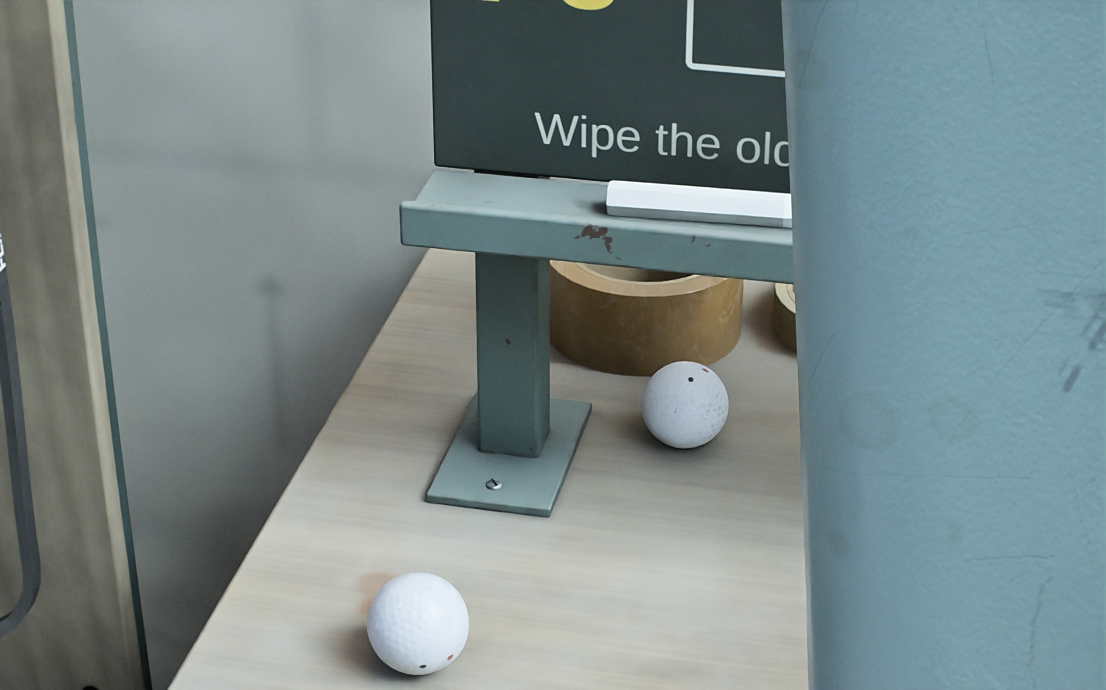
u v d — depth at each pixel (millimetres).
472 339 1135
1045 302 110
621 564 953
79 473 1049
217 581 1456
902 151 115
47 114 951
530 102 917
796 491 1005
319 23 1232
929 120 114
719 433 1051
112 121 1295
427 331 1142
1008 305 111
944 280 114
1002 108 110
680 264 877
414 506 995
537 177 950
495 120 925
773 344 1129
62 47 941
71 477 1051
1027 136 110
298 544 967
